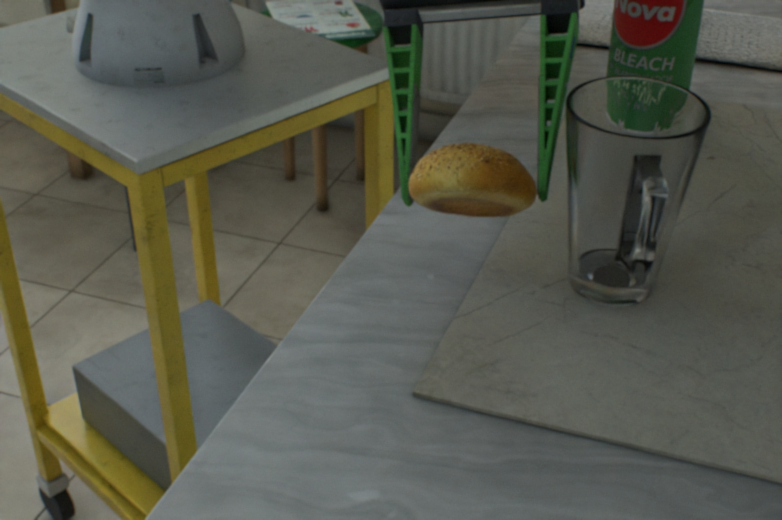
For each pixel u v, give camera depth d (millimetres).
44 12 2387
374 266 687
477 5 683
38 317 2191
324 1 2525
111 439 1534
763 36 1010
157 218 1077
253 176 2716
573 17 657
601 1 1095
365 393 579
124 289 2278
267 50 1278
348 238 2457
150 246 1085
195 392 1485
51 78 1205
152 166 1047
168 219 2531
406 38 696
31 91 1173
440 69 2647
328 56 1262
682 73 812
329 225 2507
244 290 2275
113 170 1078
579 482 521
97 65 1186
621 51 812
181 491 516
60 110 1131
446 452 539
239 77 1207
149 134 1081
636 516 502
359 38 2335
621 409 562
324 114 1192
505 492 515
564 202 752
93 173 2730
